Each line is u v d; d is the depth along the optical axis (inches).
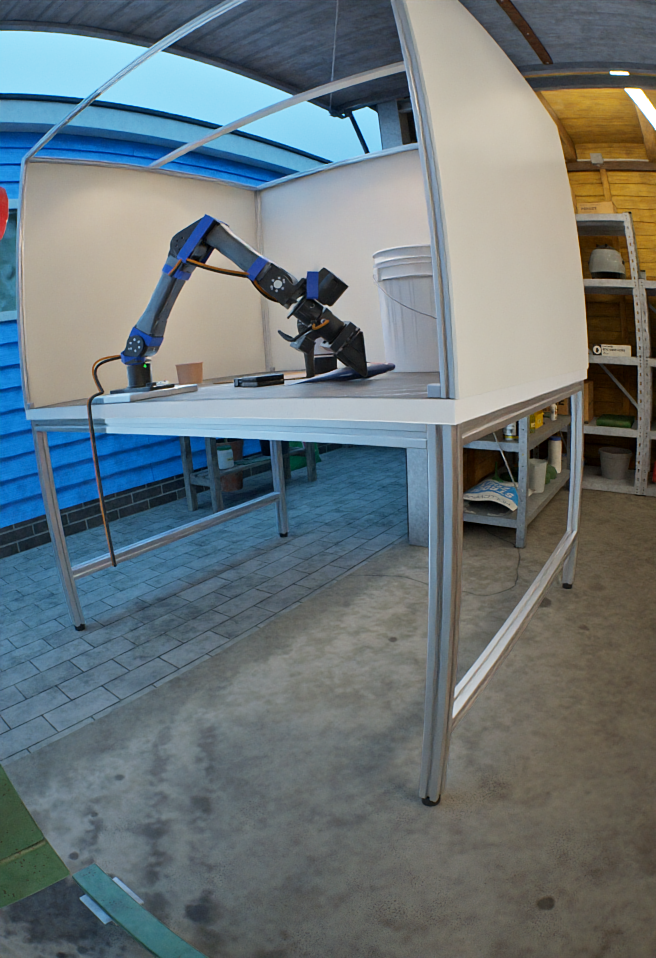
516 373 33.43
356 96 68.80
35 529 98.51
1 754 38.92
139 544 72.24
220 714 47.86
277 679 53.62
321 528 100.90
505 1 33.67
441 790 34.28
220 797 36.59
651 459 116.86
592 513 95.89
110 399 45.39
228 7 26.61
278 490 95.03
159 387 46.01
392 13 41.86
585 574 70.45
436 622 30.23
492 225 28.84
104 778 37.92
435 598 29.84
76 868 27.19
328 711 47.71
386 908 24.95
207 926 23.57
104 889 20.18
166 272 43.69
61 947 19.02
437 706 31.97
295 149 138.12
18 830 7.67
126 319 67.87
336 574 79.64
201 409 37.32
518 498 81.39
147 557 91.12
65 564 62.82
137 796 36.13
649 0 21.93
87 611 70.52
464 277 25.40
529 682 48.23
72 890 24.88
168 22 39.92
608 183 101.35
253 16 41.40
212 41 46.99
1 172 77.32
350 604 69.70
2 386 89.09
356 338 43.35
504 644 41.23
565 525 91.07
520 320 33.82
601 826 27.93
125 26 38.35
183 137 107.26
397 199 69.16
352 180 72.39
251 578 80.18
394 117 69.33
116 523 112.43
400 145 70.59
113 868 27.92
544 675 48.91
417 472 85.12
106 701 49.51
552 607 62.63
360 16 42.57
